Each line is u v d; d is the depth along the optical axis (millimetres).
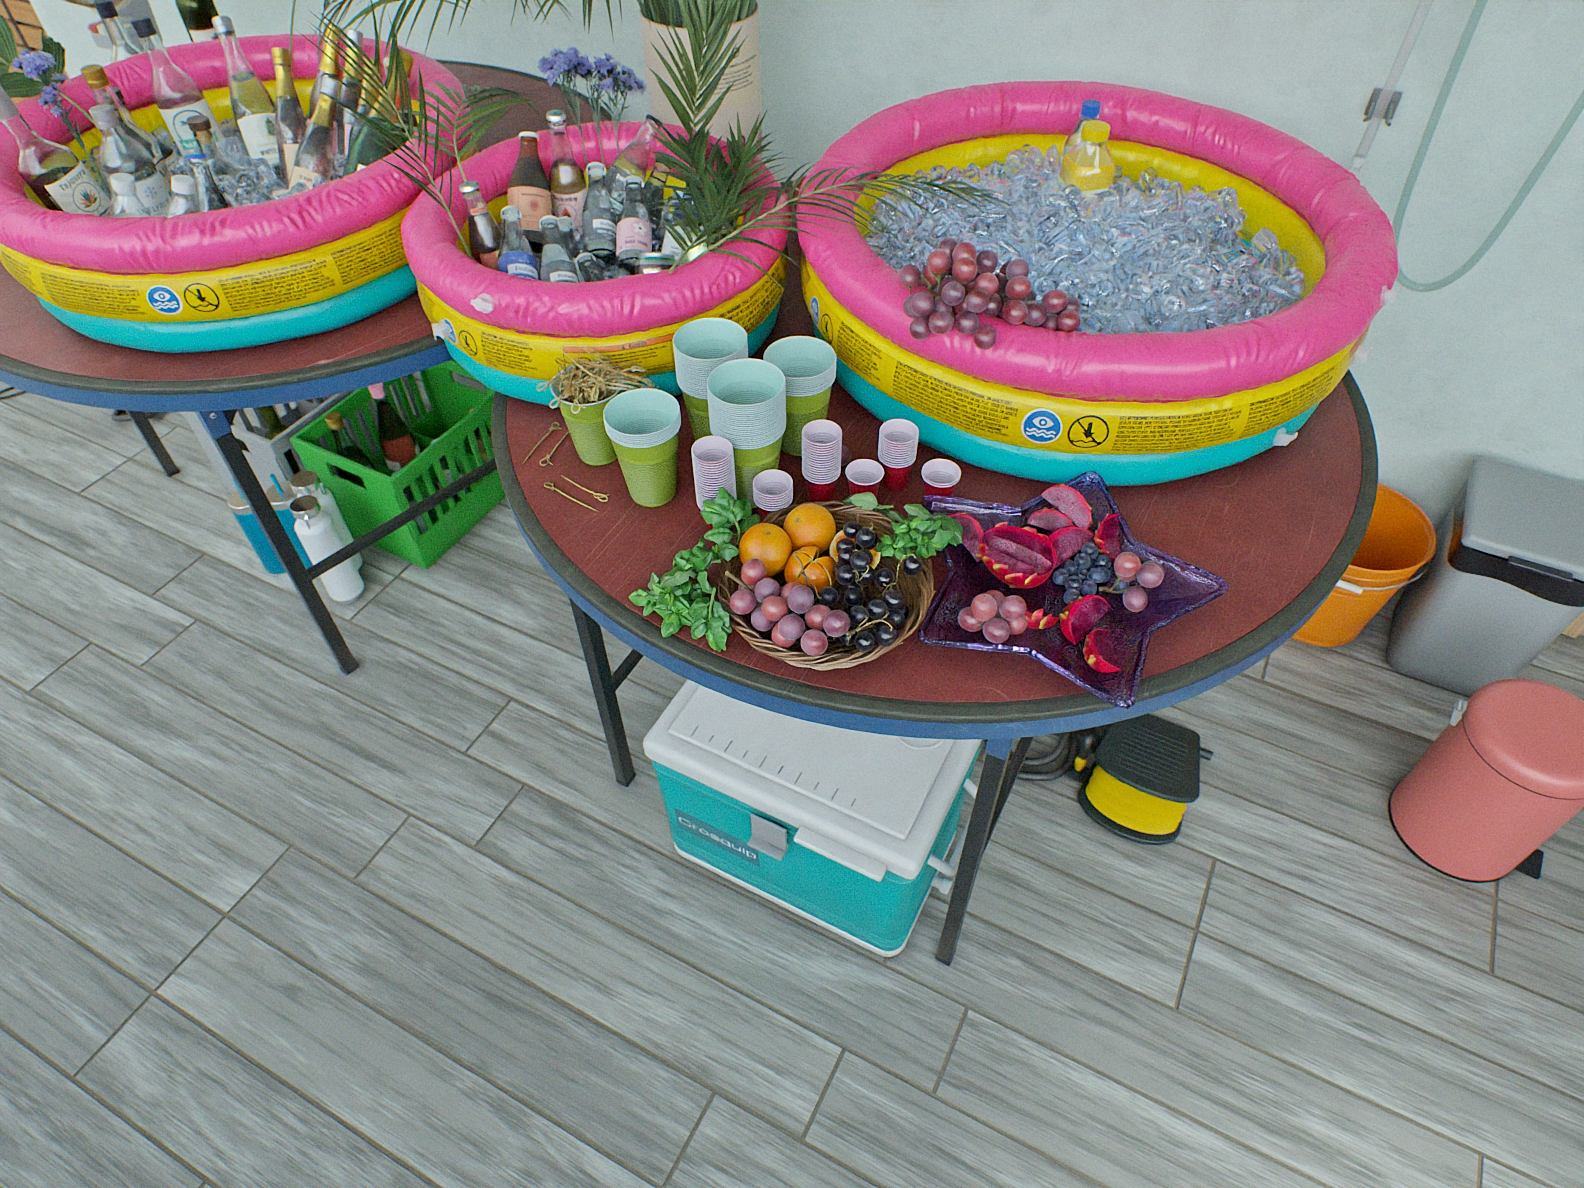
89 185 1619
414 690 2062
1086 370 1202
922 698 1133
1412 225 1758
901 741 1519
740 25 1797
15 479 2511
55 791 1907
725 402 1199
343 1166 1477
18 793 1904
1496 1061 1566
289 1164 1479
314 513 2042
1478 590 1854
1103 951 1686
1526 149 1610
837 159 1551
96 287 1485
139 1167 1478
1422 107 1638
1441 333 1854
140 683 2079
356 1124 1515
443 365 2403
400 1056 1580
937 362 1289
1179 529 1313
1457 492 2041
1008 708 1122
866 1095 1538
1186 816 1856
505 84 2309
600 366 1327
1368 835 1828
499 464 1408
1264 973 1660
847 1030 1603
